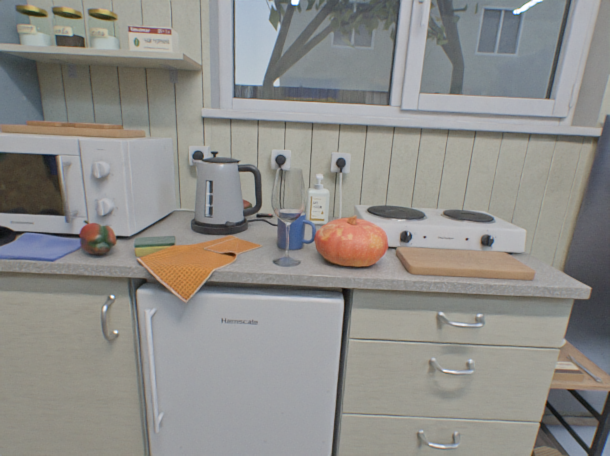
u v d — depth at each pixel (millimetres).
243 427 946
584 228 1364
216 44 1319
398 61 1356
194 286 802
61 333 894
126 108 1293
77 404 951
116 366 918
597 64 1299
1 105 1115
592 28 1319
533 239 1416
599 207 1341
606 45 1264
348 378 921
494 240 1012
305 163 1339
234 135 1314
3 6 1105
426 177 1349
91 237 828
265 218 1309
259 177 1106
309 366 893
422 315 871
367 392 932
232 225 1045
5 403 953
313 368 894
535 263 963
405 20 1318
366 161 1336
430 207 1380
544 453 1245
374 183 1357
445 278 829
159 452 971
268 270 825
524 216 1386
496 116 1406
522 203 1372
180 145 1327
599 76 1288
